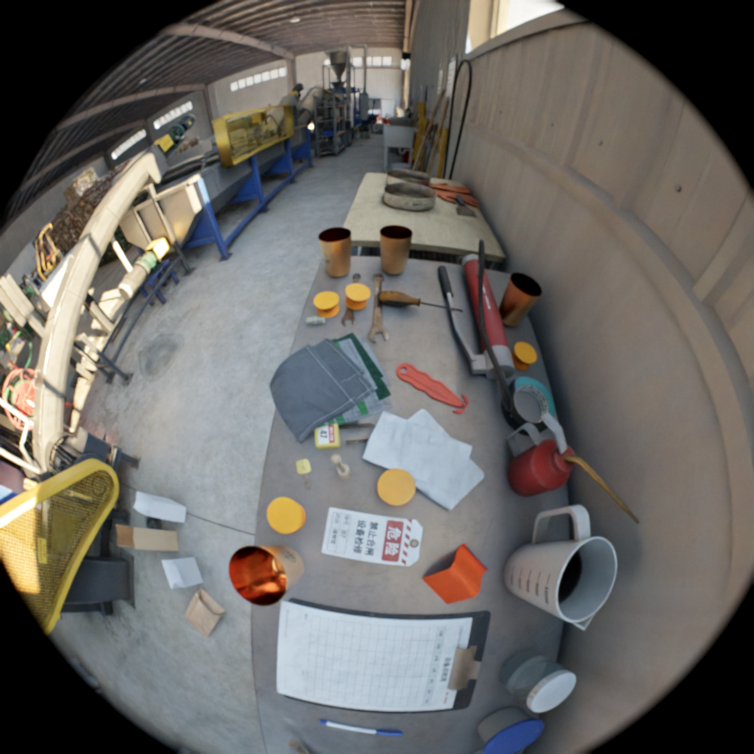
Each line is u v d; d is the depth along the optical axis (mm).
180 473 1130
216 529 1013
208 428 1274
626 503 241
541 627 253
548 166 376
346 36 5802
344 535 348
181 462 1161
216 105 10534
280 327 1628
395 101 13163
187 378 1425
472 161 914
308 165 3785
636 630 107
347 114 4984
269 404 1365
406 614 286
